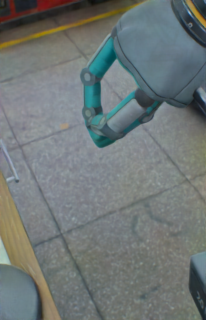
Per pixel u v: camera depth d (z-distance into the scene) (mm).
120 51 403
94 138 485
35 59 2980
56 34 3201
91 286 1741
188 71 405
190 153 2224
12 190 2141
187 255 1806
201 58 402
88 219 1979
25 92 2716
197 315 1623
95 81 466
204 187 2058
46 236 1931
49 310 748
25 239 857
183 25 388
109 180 2137
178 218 1943
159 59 392
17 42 3161
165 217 1952
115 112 430
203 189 2050
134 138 2338
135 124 504
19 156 2309
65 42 3109
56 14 3400
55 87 2728
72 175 2181
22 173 2218
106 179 2144
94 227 1945
